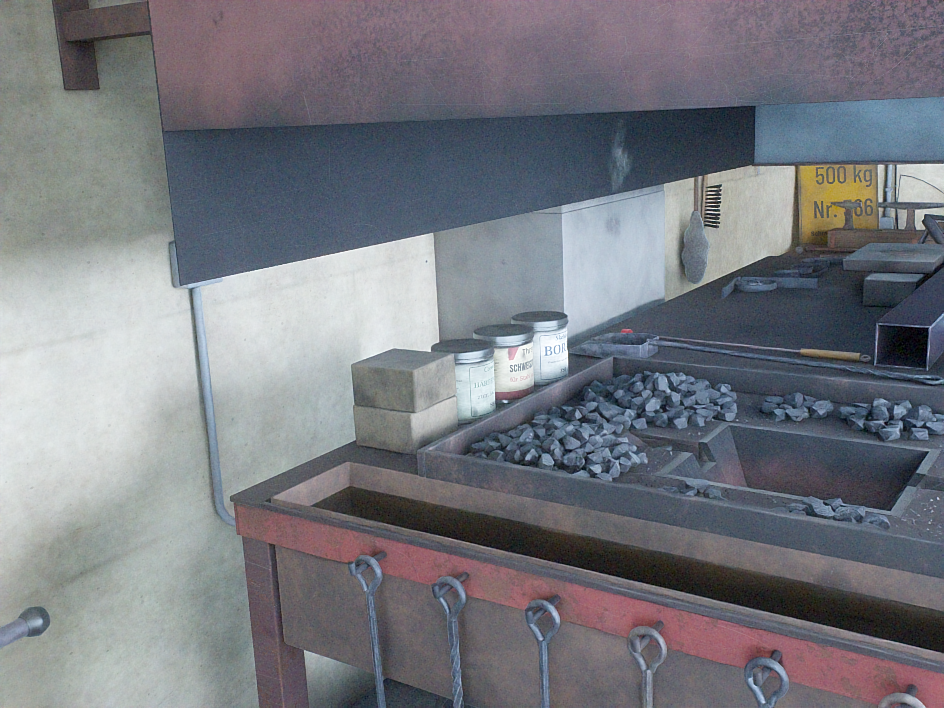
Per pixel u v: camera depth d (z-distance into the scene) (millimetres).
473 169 1856
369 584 1265
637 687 1076
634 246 2497
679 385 1634
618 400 1628
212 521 1878
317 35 1108
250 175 1402
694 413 1581
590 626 1082
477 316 2355
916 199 4660
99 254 1626
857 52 813
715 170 2868
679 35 889
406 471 1418
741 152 3032
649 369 1808
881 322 1828
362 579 1208
